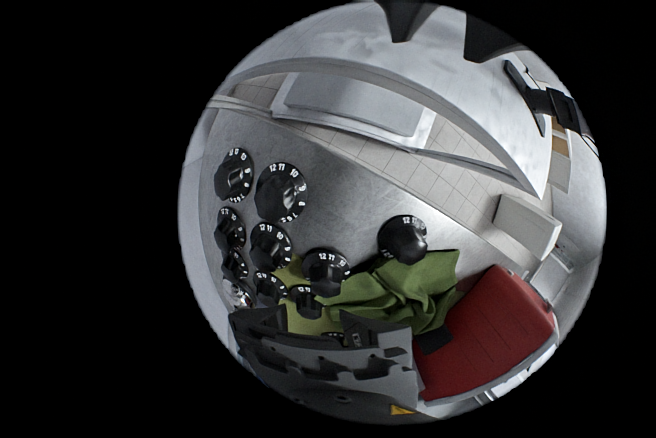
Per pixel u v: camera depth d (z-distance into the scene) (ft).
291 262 0.512
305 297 0.537
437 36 0.259
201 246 0.562
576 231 6.078
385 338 0.206
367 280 0.628
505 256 1.091
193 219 0.516
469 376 0.517
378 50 0.278
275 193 0.323
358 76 0.407
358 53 0.269
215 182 0.212
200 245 0.546
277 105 1.783
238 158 0.289
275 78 1.632
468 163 1.827
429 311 0.725
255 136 0.309
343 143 3.011
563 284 13.931
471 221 5.109
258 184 0.362
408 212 0.594
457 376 0.597
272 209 0.330
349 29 0.184
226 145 0.252
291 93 1.586
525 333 0.449
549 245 2.913
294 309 0.617
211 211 0.294
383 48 0.276
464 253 0.819
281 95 1.710
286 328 0.251
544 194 7.295
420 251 0.537
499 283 0.892
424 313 0.680
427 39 0.270
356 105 2.082
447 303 0.868
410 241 0.522
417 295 0.633
